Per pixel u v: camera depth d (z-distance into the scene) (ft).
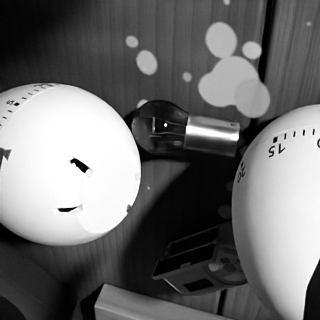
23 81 0.766
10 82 0.775
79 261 1.047
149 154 0.789
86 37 0.681
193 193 0.817
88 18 0.660
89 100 0.640
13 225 0.624
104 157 0.602
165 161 0.789
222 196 0.803
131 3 0.628
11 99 0.636
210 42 0.631
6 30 0.711
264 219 0.506
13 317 1.045
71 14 0.664
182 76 0.679
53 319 1.053
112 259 1.006
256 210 0.519
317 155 0.507
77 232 0.616
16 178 0.585
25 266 1.069
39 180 0.579
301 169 0.504
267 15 0.638
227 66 0.647
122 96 0.730
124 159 0.633
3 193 0.598
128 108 0.742
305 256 0.467
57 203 0.585
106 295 1.049
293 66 0.620
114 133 0.623
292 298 0.473
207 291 0.882
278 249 0.484
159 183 0.825
